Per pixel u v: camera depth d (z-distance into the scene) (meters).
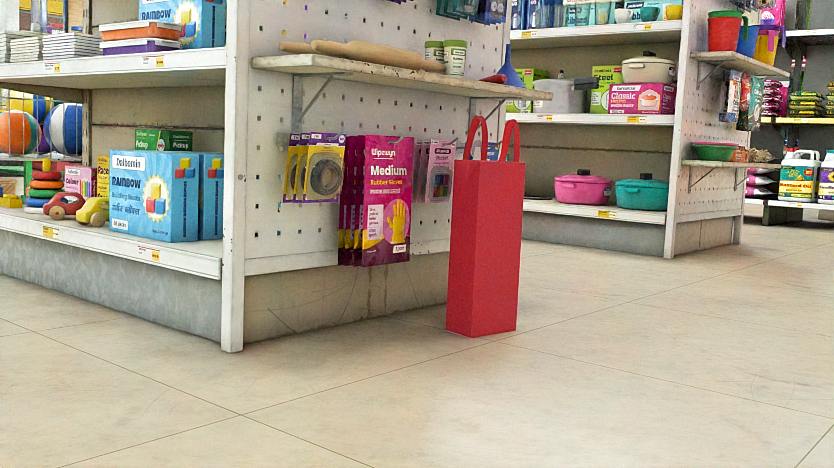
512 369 1.316
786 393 1.247
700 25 2.829
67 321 1.503
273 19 1.333
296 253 1.431
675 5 2.838
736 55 2.718
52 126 2.397
